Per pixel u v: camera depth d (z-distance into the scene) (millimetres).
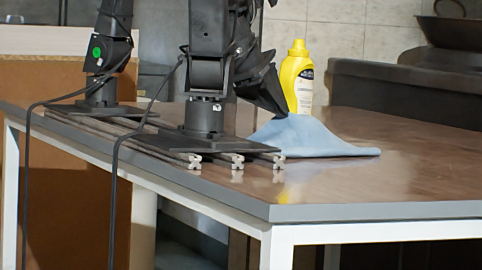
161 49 5545
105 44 2410
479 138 2565
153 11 5652
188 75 1983
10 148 2863
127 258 3606
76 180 3490
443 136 2565
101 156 2199
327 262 3264
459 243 2934
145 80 5337
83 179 3501
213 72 1950
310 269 3761
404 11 3786
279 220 1551
